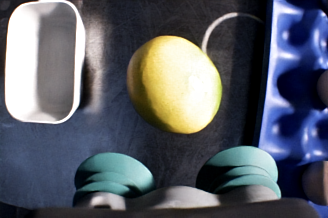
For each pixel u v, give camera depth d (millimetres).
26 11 227
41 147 269
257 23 261
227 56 263
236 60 263
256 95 265
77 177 98
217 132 267
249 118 266
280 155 247
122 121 267
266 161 92
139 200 80
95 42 263
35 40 258
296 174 248
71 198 273
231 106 266
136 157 269
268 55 238
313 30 239
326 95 221
